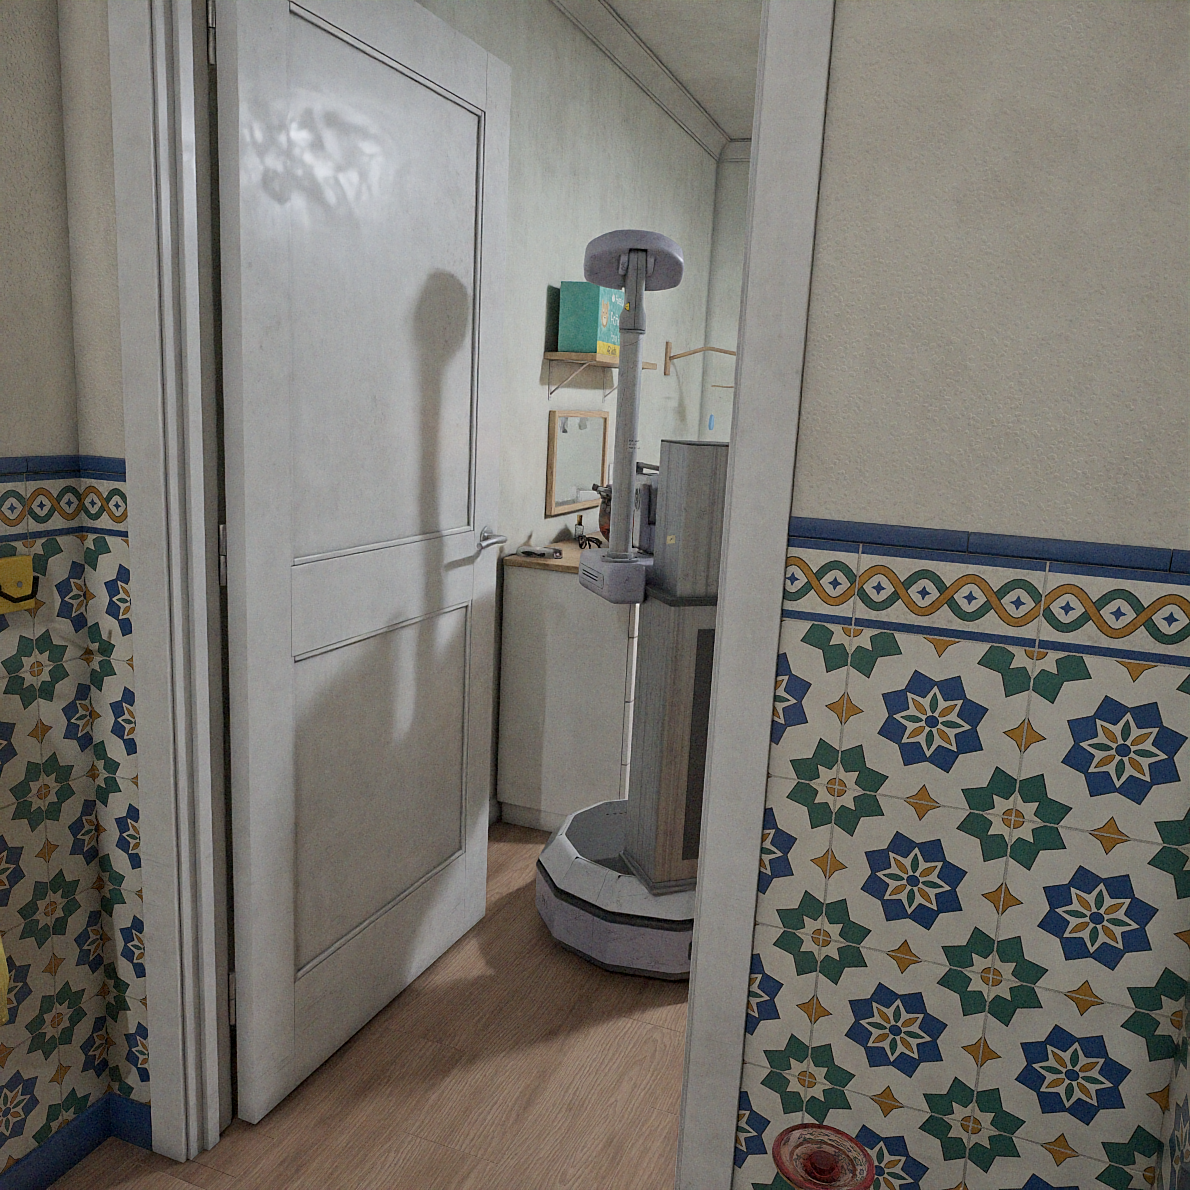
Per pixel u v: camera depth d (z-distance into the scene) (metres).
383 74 1.818
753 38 3.354
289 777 1.793
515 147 2.819
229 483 1.612
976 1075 1.218
